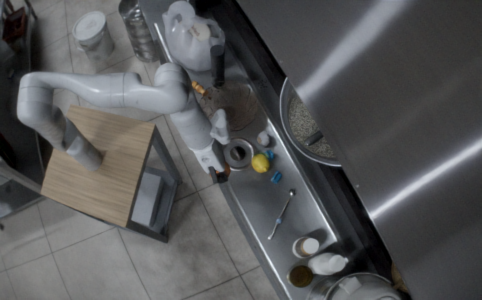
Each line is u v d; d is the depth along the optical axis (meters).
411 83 0.377
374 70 0.439
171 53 1.291
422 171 0.420
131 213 1.175
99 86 0.573
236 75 1.325
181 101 0.608
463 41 0.269
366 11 0.397
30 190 1.725
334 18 0.473
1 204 1.641
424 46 0.328
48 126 0.617
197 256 1.917
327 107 0.619
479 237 0.335
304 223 1.119
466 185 0.339
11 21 2.243
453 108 0.322
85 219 1.917
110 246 1.871
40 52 2.397
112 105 0.596
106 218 1.121
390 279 0.956
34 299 1.595
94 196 1.148
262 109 1.274
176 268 1.872
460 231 0.373
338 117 0.595
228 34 1.369
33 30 2.494
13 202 1.668
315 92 0.640
